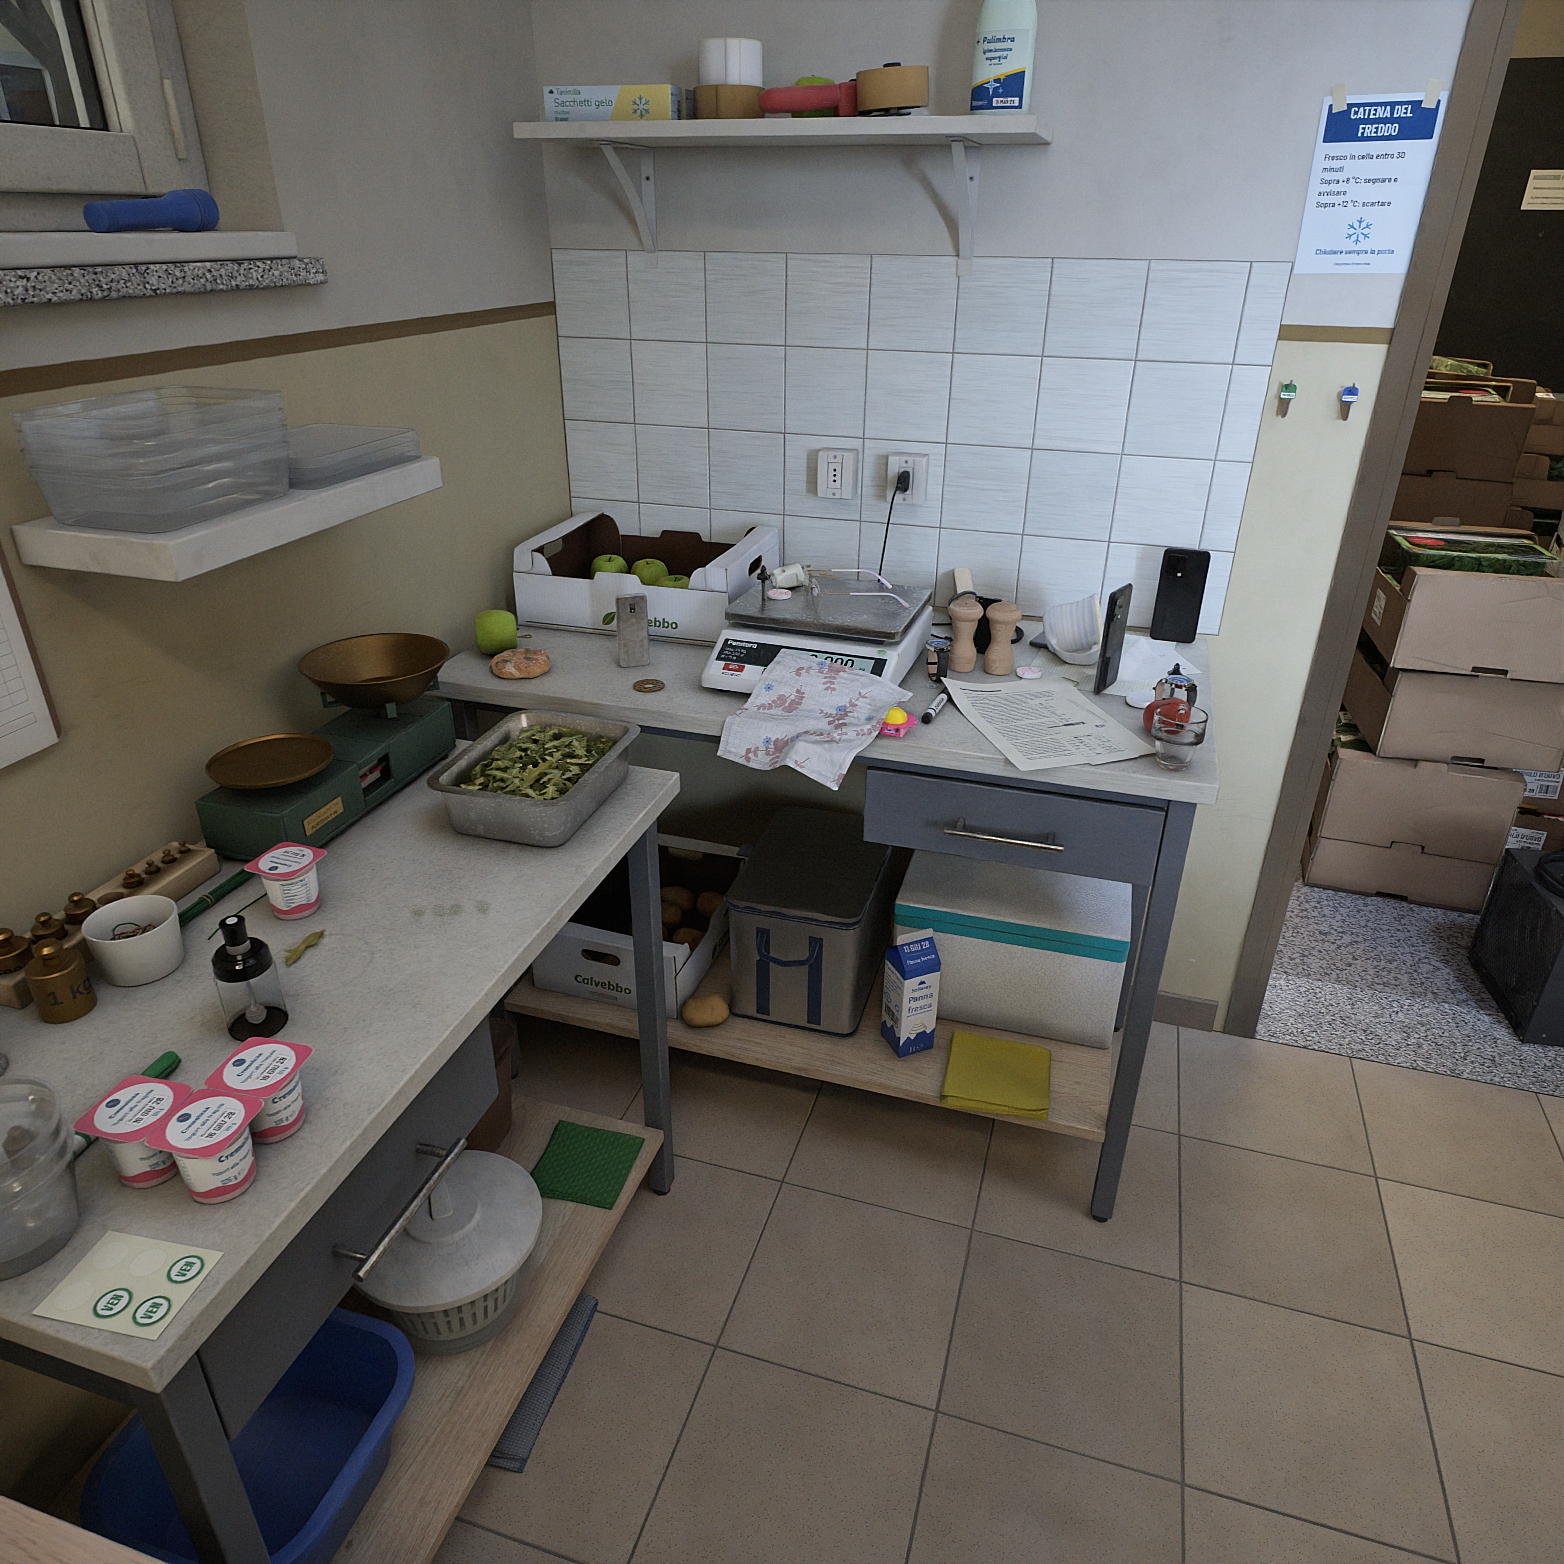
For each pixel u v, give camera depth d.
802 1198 1.899
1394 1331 1.681
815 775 1.522
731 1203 1.888
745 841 2.453
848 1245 1.813
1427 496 3.432
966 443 1.939
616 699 1.673
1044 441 1.898
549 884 1.300
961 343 1.870
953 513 1.999
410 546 1.741
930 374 1.907
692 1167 1.959
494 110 1.786
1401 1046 2.264
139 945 1.100
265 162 1.367
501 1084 1.743
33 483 1.128
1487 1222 1.866
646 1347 1.646
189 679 1.358
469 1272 1.399
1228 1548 1.404
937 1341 1.659
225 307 1.328
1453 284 4.911
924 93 1.569
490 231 1.824
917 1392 1.587
